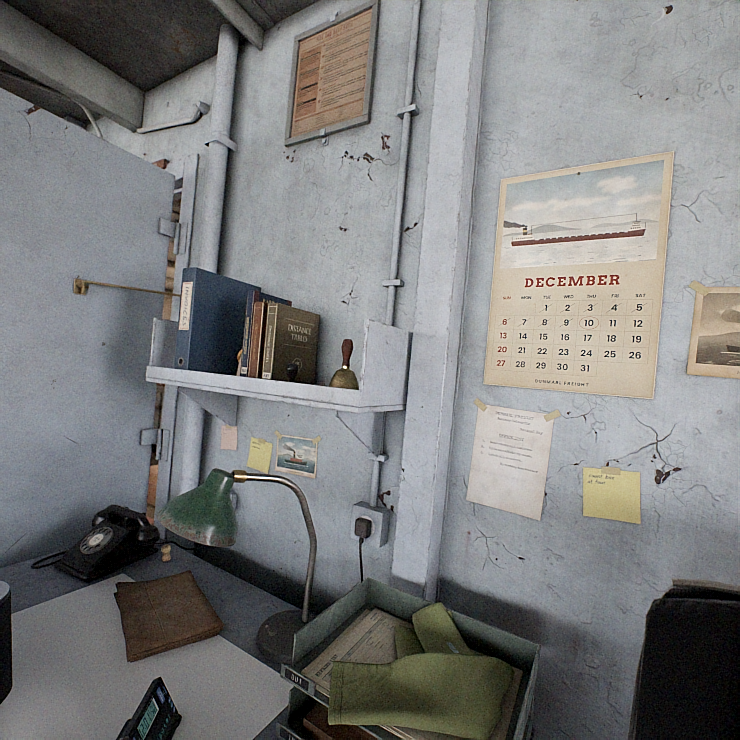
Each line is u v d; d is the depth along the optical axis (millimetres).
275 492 1135
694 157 669
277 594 1116
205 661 721
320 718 597
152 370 1034
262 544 1153
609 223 729
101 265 1215
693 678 279
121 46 1354
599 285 733
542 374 778
